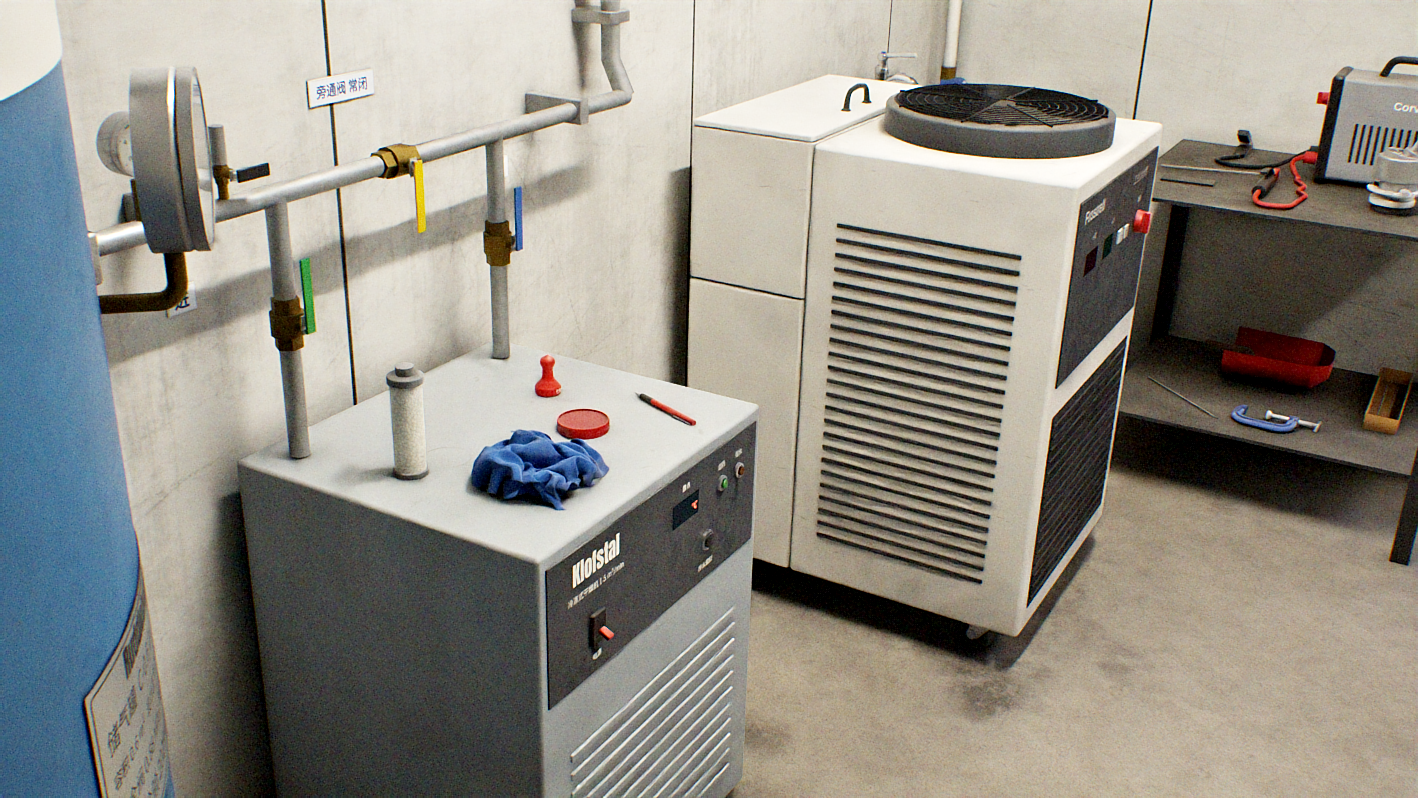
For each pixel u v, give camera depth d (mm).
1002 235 2408
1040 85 3905
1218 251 3810
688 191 2823
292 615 1915
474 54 2153
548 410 2044
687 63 2709
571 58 2375
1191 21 3649
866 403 2654
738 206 2655
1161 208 3849
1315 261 3692
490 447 1808
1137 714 2608
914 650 2786
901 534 2713
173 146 759
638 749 1975
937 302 2509
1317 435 3294
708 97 2809
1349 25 3467
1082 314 2531
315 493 1803
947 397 2566
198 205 771
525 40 2255
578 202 2490
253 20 1766
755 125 2600
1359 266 3642
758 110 2728
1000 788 2400
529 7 2245
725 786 2298
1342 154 3269
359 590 1823
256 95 1797
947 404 2571
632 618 1875
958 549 2659
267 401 1935
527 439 1839
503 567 1671
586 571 1739
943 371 2552
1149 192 2799
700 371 2830
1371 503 3441
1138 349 4016
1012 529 2589
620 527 1791
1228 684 2706
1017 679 2703
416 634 1795
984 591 2665
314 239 1944
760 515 2875
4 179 596
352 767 1962
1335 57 3507
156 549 1821
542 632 1685
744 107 2751
